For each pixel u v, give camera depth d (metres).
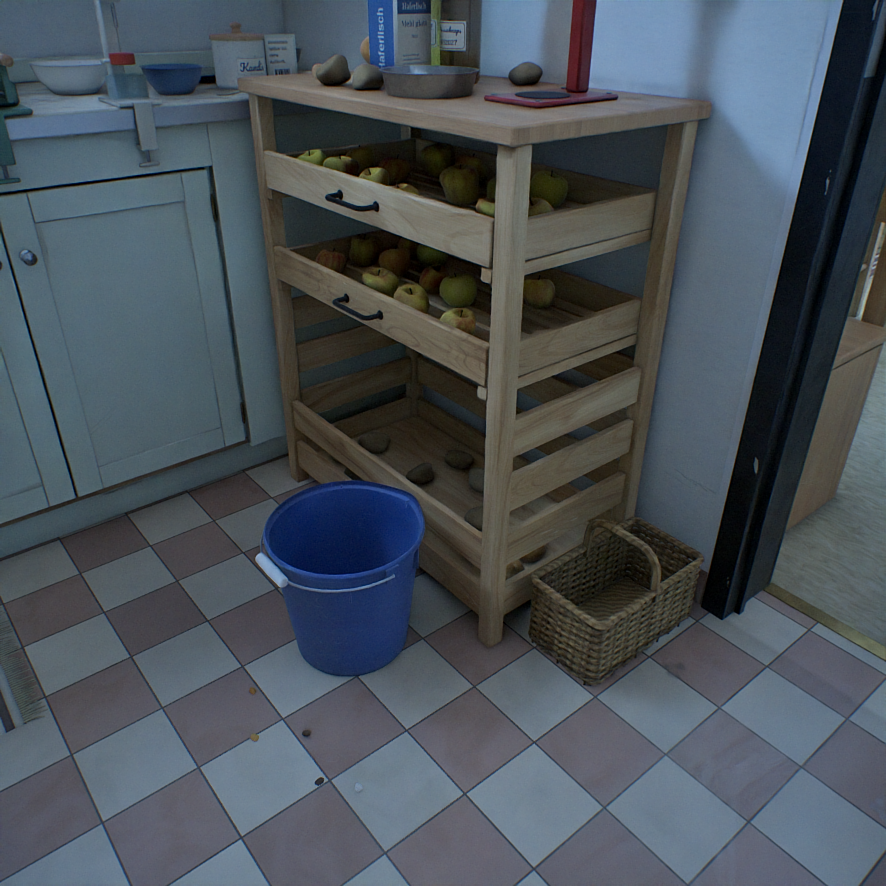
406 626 1.413
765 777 1.207
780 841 1.116
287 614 1.516
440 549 1.504
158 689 1.352
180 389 1.720
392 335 1.356
